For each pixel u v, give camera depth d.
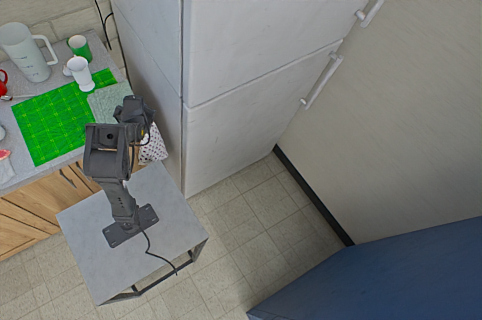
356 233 1.714
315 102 1.508
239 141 1.488
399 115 1.135
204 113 1.033
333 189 1.713
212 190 1.999
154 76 1.143
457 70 0.909
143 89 1.447
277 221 1.921
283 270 1.797
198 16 0.634
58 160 1.068
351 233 1.757
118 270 0.886
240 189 2.006
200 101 0.948
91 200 0.973
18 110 1.150
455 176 1.061
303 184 1.972
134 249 0.912
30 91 1.190
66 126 1.125
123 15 1.129
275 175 2.053
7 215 1.260
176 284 1.753
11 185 1.027
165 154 1.419
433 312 0.601
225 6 0.651
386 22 1.023
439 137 1.045
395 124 1.168
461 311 0.555
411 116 1.096
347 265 1.328
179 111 1.062
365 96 1.228
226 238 1.870
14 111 1.148
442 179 1.107
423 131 1.084
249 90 1.061
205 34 0.693
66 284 1.741
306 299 1.191
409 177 1.225
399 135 1.175
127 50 1.355
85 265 0.890
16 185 1.042
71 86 1.202
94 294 0.858
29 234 1.539
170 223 0.947
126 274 0.882
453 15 0.859
